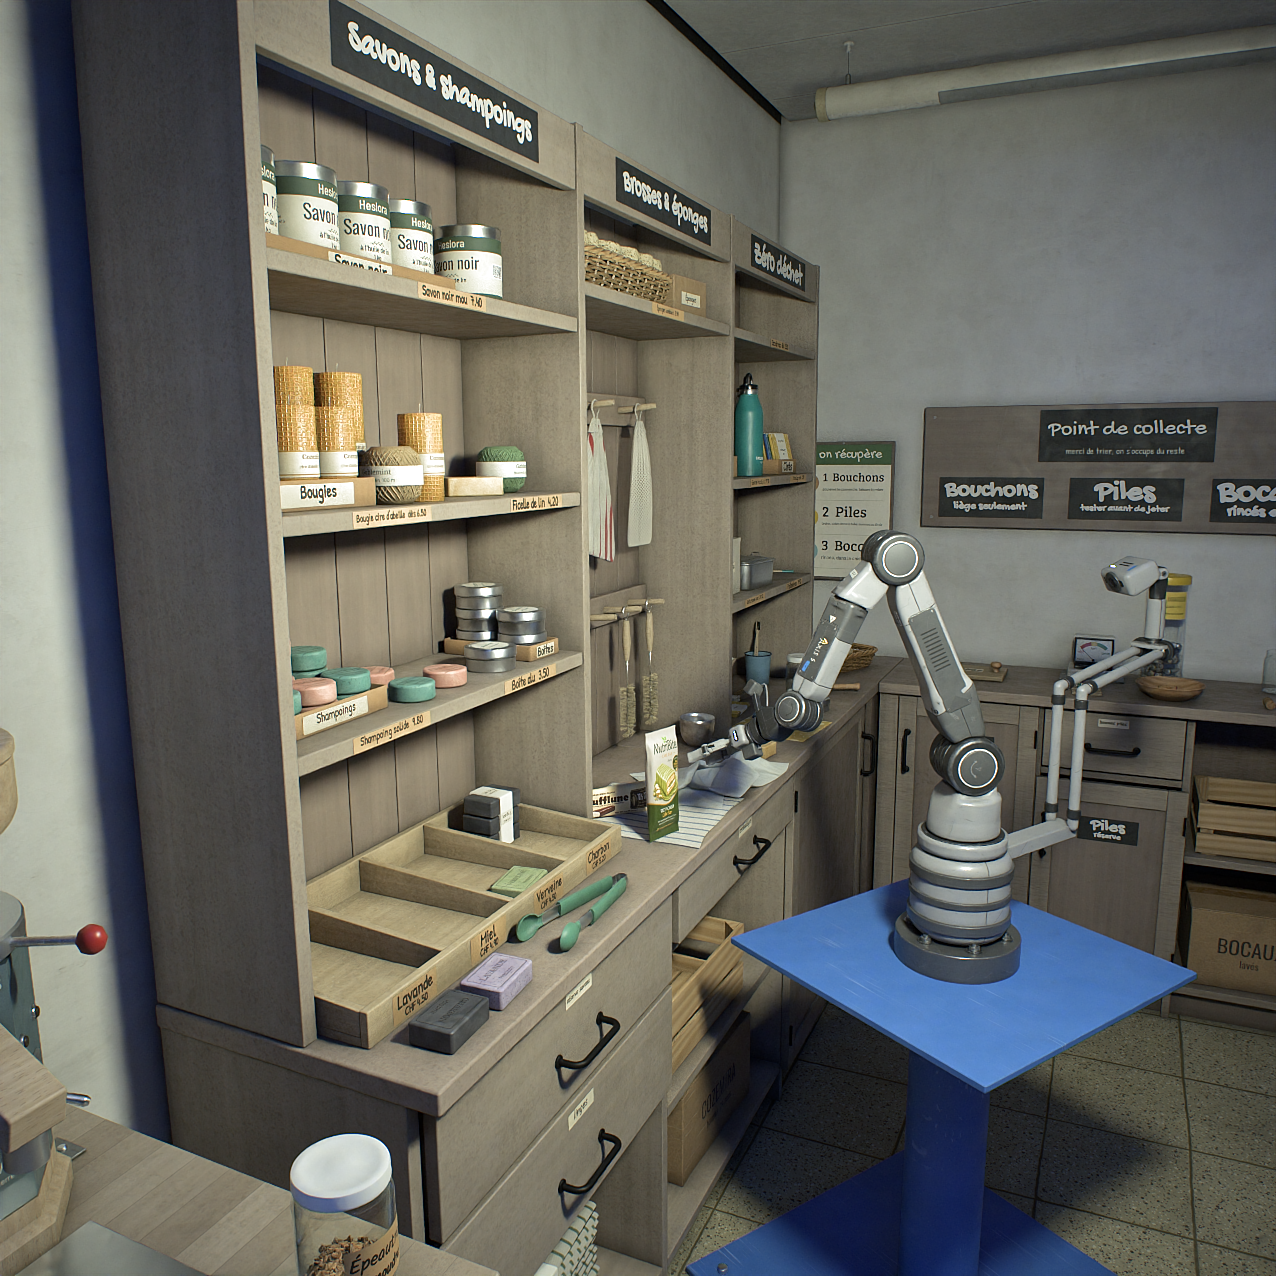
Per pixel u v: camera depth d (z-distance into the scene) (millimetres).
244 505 1068
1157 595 1899
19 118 1049
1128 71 2335
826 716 2598
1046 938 1806
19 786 1101
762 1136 2356
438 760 1742
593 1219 1681
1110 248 2917
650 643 2324
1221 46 2240
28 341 1077
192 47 1006
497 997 1231
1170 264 2860
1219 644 2956
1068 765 2808
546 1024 1341
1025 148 2969
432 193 1625
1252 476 2820
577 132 1581
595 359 2157
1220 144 2764
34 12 1054
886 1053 2678
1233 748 2953
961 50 2653
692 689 2412
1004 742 2878
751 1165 2259
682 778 2024
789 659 2753
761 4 2375
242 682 1109
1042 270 3001
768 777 2113
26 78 1052
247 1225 860
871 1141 2332
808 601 2971
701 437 2307
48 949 1143
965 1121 1731
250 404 1044
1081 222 2938
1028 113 2951
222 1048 1217
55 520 1119
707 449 2305
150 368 1095
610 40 2196
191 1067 1248
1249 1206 2099
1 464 1060
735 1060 2259
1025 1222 2055
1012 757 2875
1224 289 2814
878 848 3074
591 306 1776
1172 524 2923
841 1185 2173
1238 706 2650
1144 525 2955
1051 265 2989
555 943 1407
